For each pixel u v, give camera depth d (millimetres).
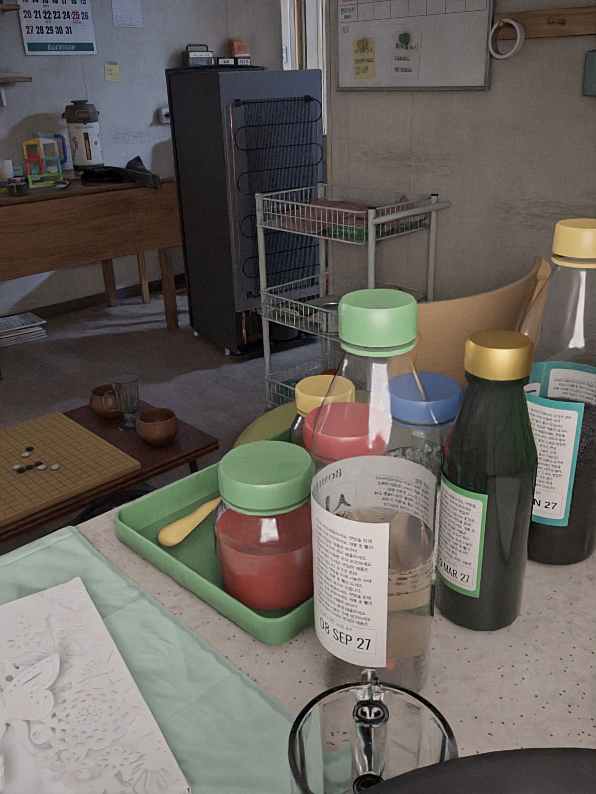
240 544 436
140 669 407
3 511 1651
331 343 2714
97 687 384
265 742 360
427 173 2180
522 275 2052
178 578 466
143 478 1844
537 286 1318
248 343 3293
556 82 1820
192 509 552
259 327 3360
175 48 3940
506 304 1167
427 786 93
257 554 426
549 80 1831
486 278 2141
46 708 361
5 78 3233
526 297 1243
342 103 2334
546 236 1964
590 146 1807
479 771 95
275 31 4356
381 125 2249
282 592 435
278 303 3245
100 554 505
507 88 1918
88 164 3576
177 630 435
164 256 3455
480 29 1909
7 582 479
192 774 345
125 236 3205
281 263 3097
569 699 380
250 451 447
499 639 421
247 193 2938
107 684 386
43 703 364
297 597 441
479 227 2106
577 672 397
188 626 439
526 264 2033
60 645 412
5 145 3474
